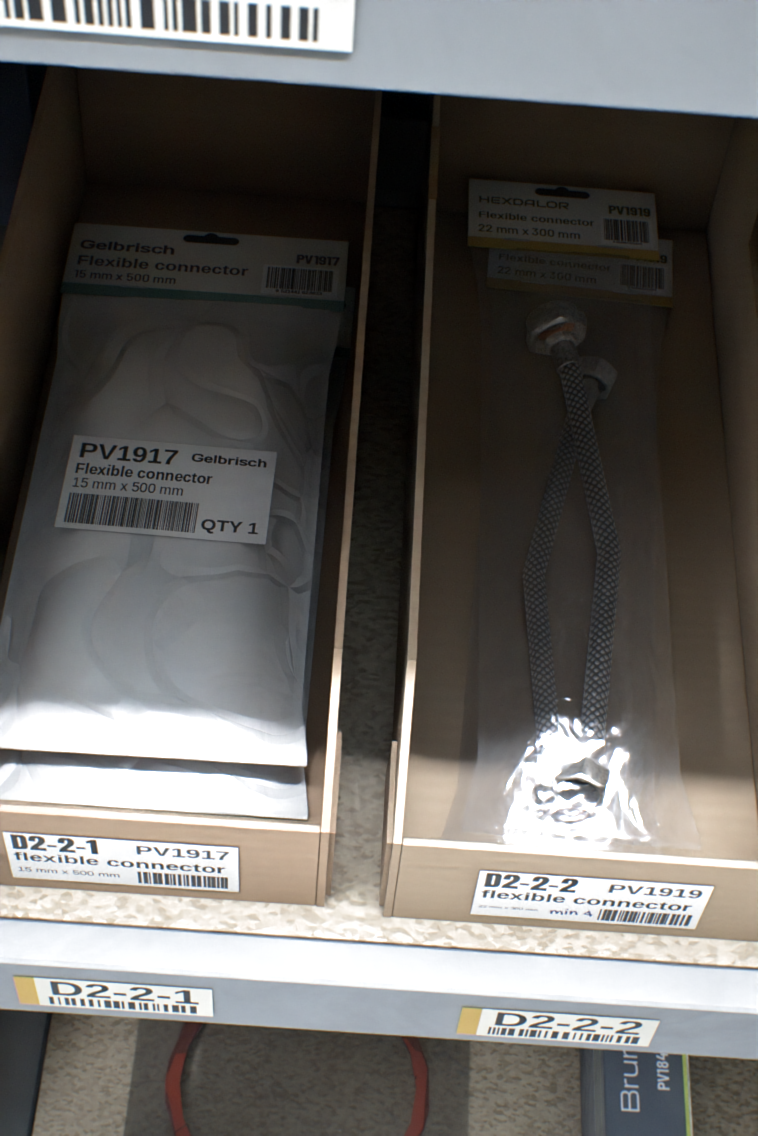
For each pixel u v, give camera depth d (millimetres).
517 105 863
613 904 667
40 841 653
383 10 322
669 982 677
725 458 829
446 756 726
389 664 755
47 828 646
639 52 327
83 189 910
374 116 797
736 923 676
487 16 322
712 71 330
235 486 740
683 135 872
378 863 700
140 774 705
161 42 330
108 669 688
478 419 835
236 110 876
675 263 905
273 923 682
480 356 859
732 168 864
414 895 670
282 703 701
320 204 917
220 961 672
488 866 648
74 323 823
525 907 672
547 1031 695
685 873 645
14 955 669
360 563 786
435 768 722
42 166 794
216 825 638
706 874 645
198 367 780
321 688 742
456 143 883
